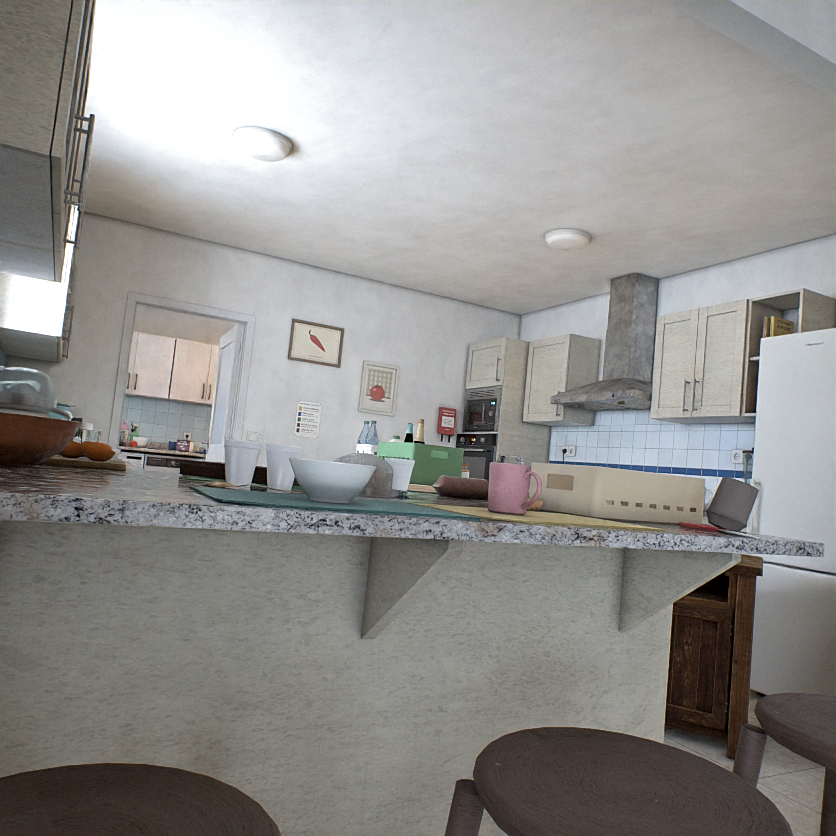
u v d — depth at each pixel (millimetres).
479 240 4738
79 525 1140
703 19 1901
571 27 2437
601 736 889
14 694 1092
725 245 4377
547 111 3005
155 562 1195
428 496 1905
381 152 3555
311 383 5746
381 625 1333
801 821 2120
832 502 3168
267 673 1283
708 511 1505
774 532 3402
